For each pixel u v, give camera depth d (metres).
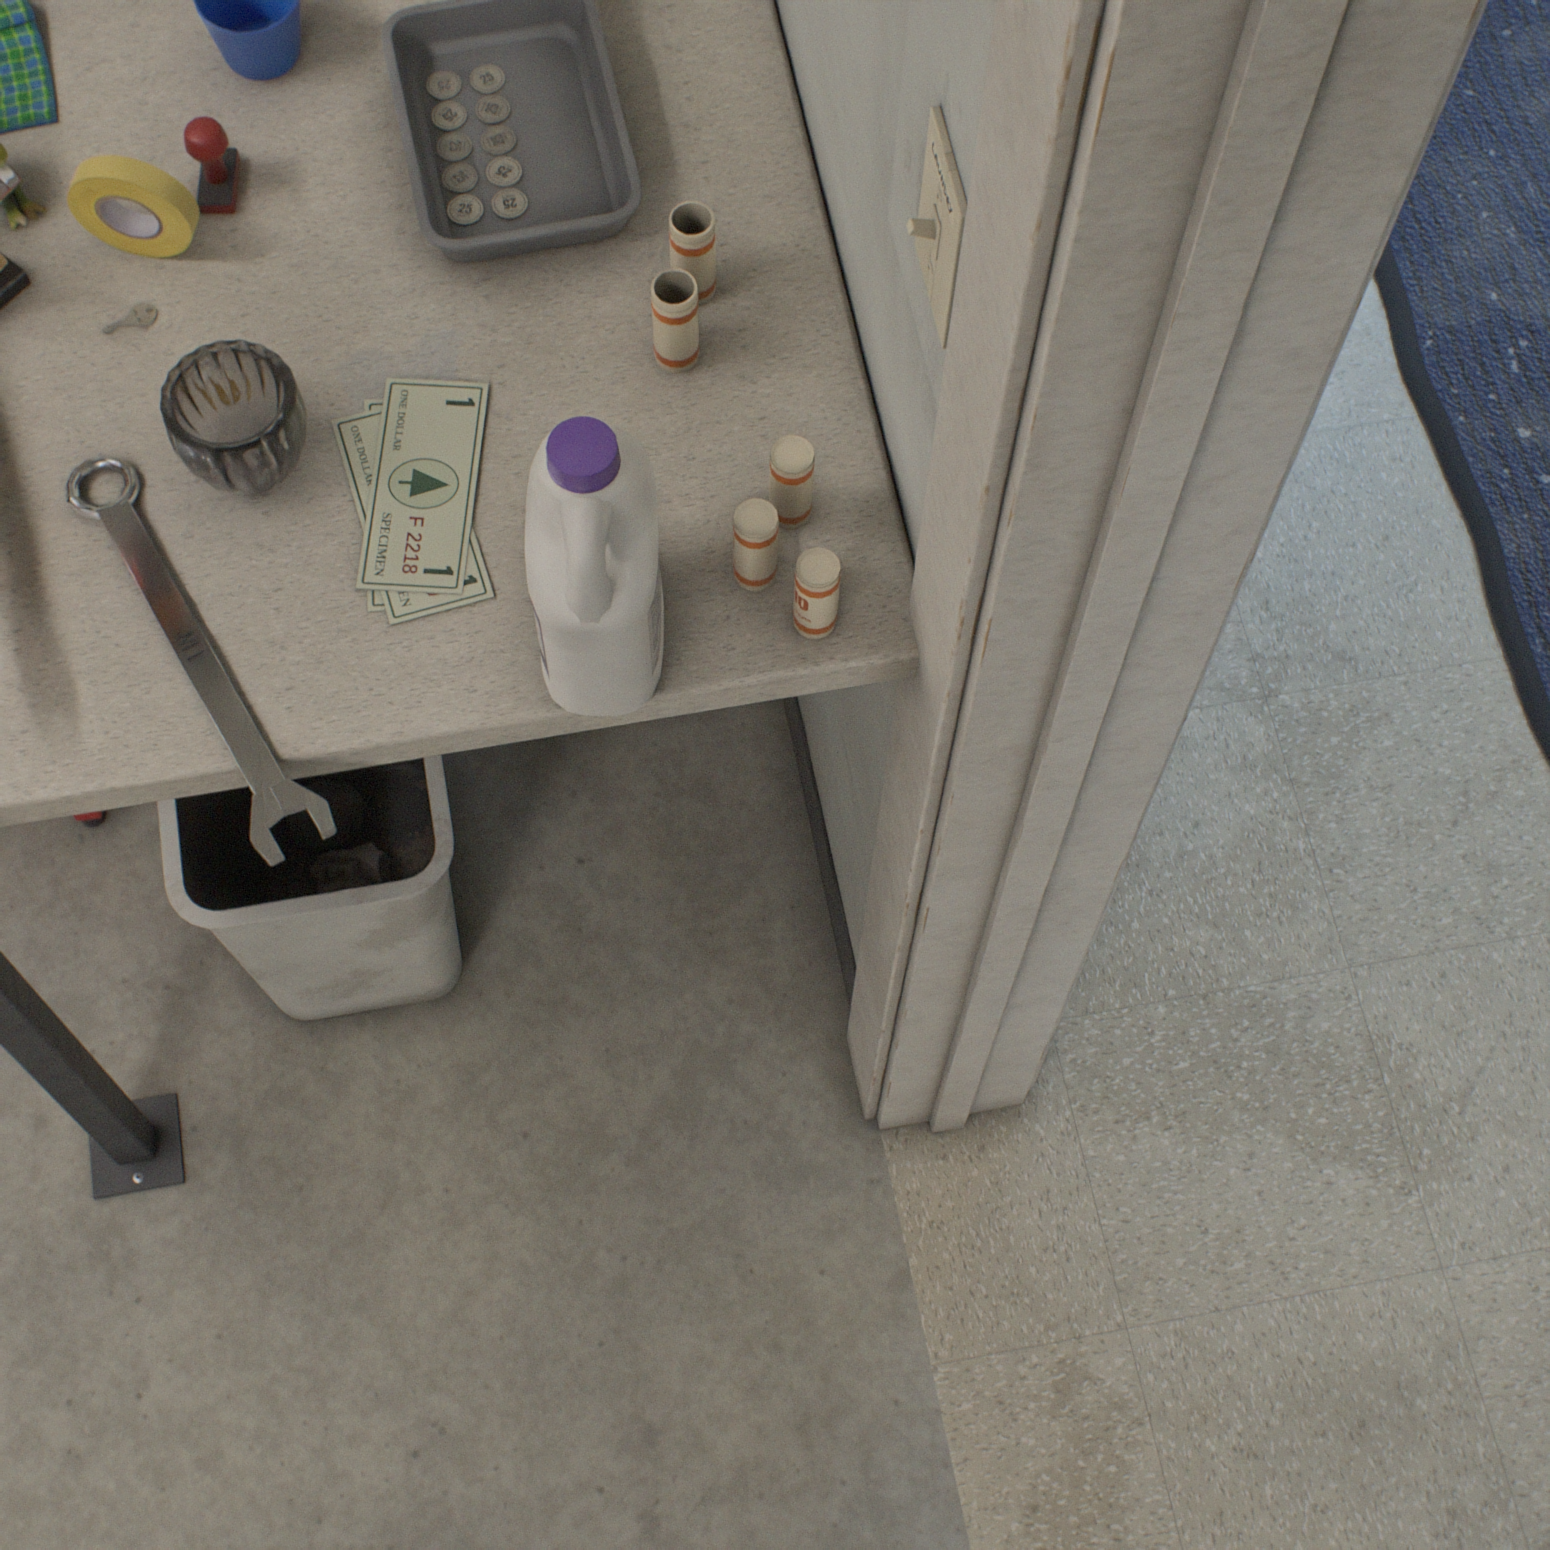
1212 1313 2.167
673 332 1.476
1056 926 1.767
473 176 1.575
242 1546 2.073
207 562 1.458
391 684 1.425
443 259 1.554
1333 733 2.412
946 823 1.528
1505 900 2.338
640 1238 2.189
